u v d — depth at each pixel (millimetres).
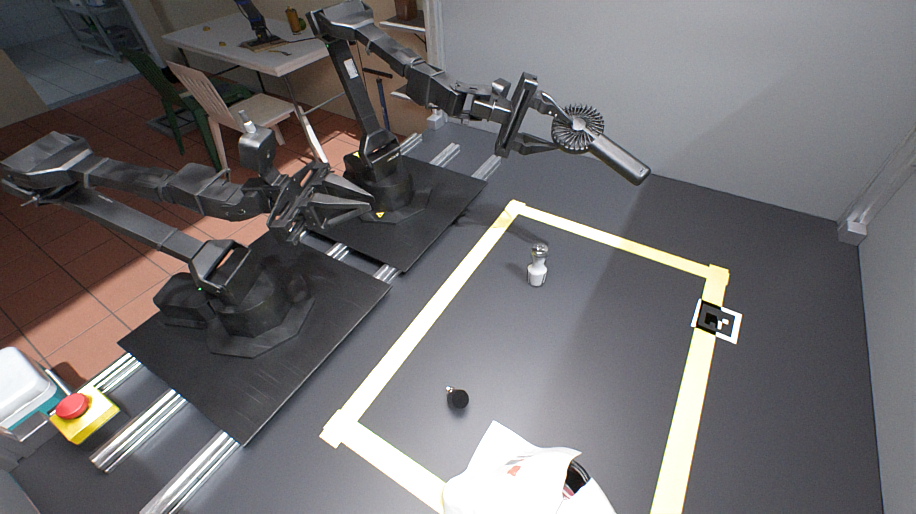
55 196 632
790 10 814
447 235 1022
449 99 709
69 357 1858
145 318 2001
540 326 820
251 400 694
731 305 839
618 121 1132
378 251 939
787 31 836
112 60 4633
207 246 718
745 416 679
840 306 827
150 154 3118
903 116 825
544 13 1058
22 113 3610
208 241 724
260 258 937
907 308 696
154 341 786
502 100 745
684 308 838
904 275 738
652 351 771
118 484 642
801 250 941
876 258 849
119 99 3863
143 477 647
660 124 1079
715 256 938
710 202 1075
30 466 666
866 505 584
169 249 688
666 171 1150
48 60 4715
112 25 4673
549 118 1236
